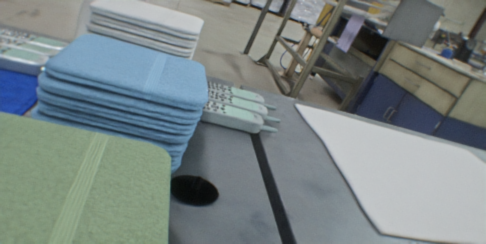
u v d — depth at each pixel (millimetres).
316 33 3651
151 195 256
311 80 4414
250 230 371
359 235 423
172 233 331
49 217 204
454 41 3229
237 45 4954
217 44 4606
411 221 483
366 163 627
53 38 721
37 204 210
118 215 227
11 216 195
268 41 6129
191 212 368
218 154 498
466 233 498
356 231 429
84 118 371
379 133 815
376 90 3021
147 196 254
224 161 486
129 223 224
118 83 353
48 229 196
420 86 2516
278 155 555
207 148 504
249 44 4497
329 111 860
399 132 874
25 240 184
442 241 462
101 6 521
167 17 578
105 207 229
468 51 3170
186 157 464
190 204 378
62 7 3944
